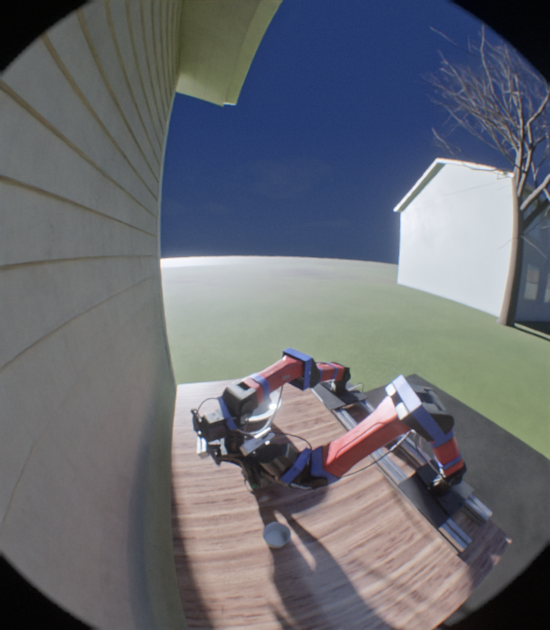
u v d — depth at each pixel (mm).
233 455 488
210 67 794
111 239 495
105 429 364
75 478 188
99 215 408
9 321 136
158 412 883
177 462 551
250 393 482
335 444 365
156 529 390
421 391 320
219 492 467
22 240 152
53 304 243
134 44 182
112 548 166
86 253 353
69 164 223
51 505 104
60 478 154
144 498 420
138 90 390
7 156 69
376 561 232
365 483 480
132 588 113
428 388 332
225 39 529
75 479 186
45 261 221
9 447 84
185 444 633
